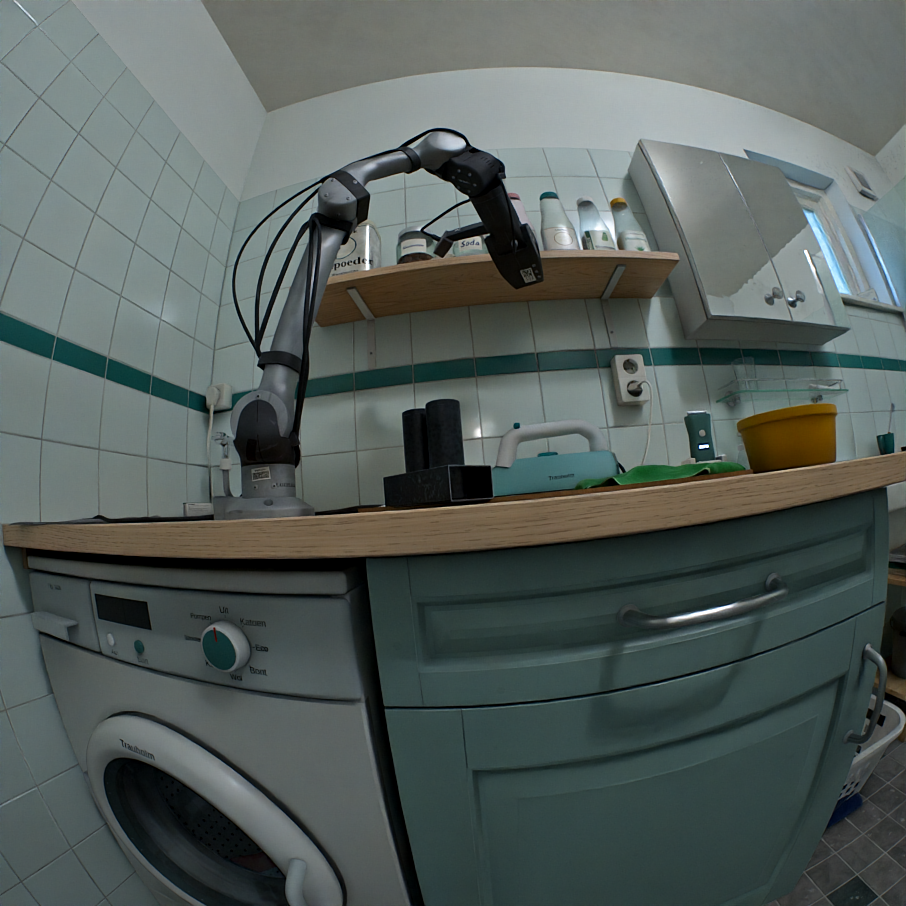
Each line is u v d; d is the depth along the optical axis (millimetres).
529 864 288
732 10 533
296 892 232
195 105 721
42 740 308
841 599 285
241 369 1020
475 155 545
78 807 306
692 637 303
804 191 1030
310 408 988
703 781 282
